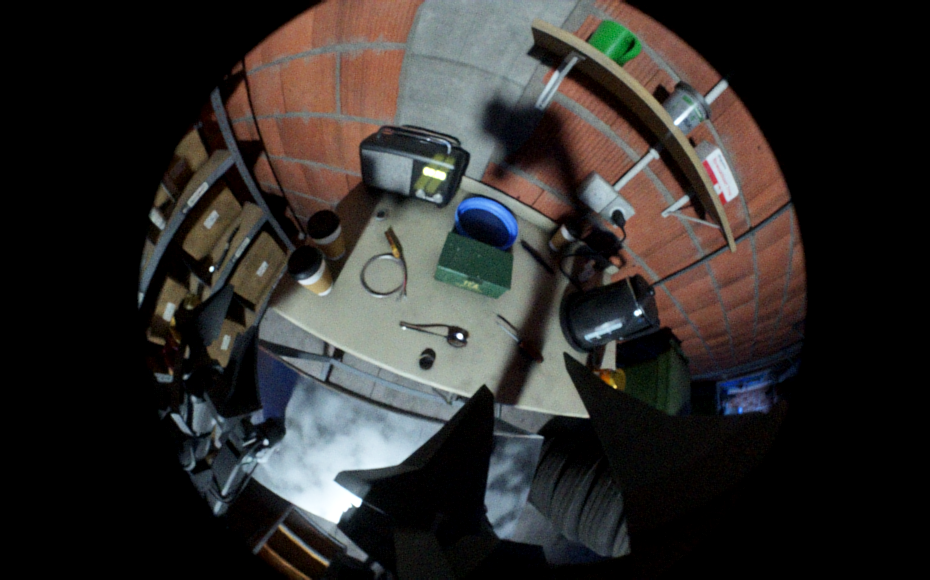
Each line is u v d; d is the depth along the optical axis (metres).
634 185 0.373
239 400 0.075
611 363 0.505
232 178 0.426
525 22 0.109
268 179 0.620
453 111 0.344
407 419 0.328
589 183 0.400
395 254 0.386
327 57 0.161
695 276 0.493
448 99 0.315
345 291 0.337
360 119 0.384
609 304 0.359
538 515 0.921
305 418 0.253
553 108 0.293
